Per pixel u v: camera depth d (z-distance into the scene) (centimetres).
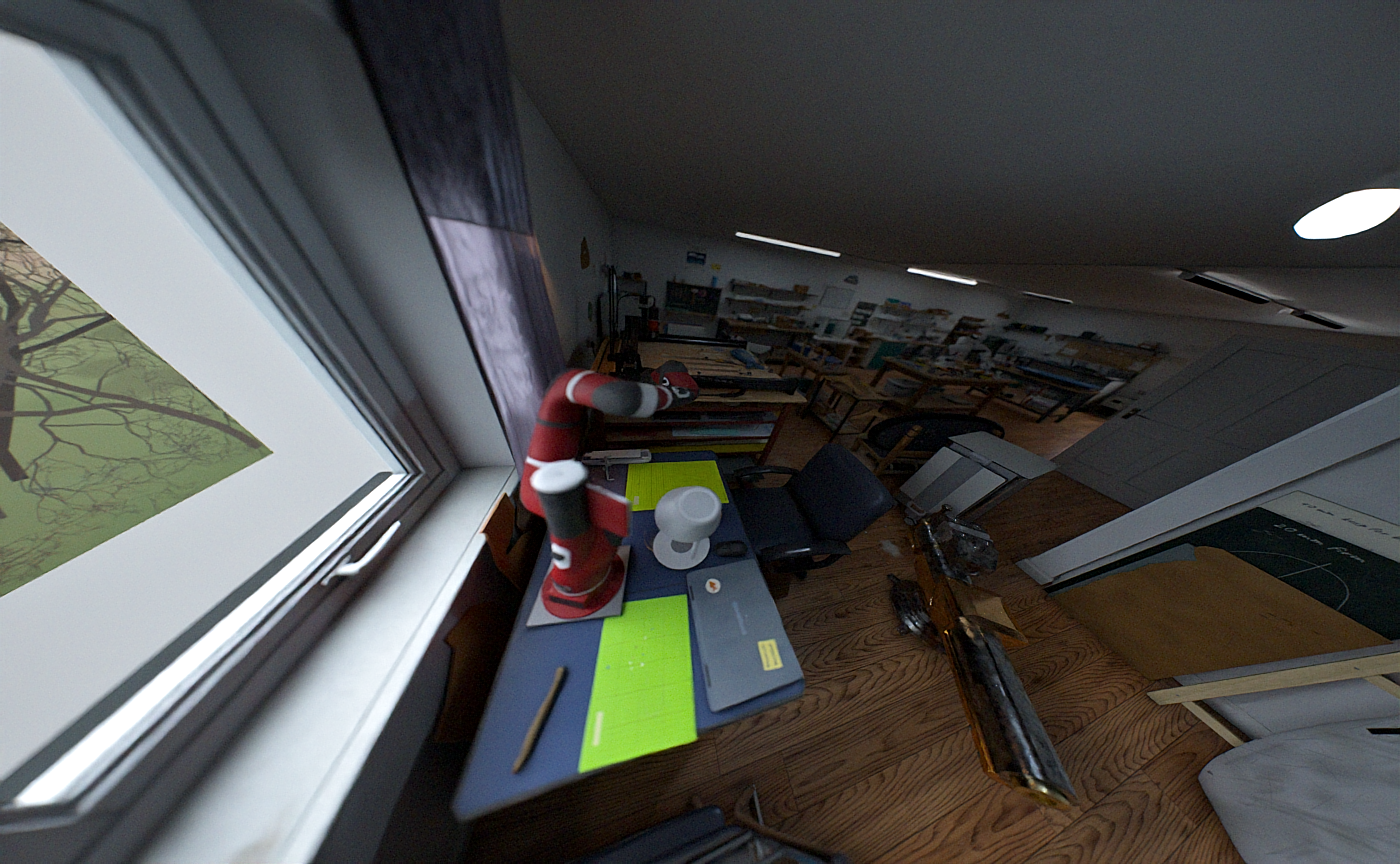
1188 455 235.5
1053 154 85.5
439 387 74.4
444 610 58.1
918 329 632.4
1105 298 408.6
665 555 89.5
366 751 41.5
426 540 70.5
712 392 155.2
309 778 38.8
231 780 37.8
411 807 54.8
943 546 142.7
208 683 39.2
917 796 90.4
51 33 28.0
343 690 46.4
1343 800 82.0
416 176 47.1
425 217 50.4
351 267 54.9
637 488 115.4
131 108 32.6
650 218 340.8
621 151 139.2
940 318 626.0
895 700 111.3
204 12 35.9
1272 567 110.6
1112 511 252.8
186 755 36.5
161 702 36.3
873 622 136.8
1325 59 47.3
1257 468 113.0
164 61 33.9
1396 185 39.7
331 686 46.6
